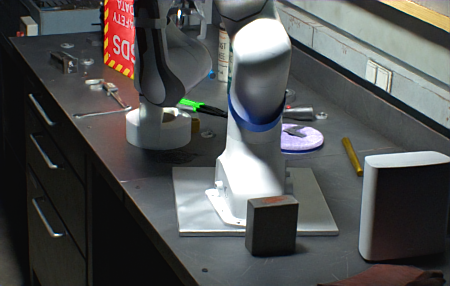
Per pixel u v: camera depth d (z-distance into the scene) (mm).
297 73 2839
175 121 2311
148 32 1969
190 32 3277
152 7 1944
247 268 1768
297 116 2506
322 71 2699
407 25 2332
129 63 2766
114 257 2623
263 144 1937
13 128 4832
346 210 2023
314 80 2747
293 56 2851
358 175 2194
